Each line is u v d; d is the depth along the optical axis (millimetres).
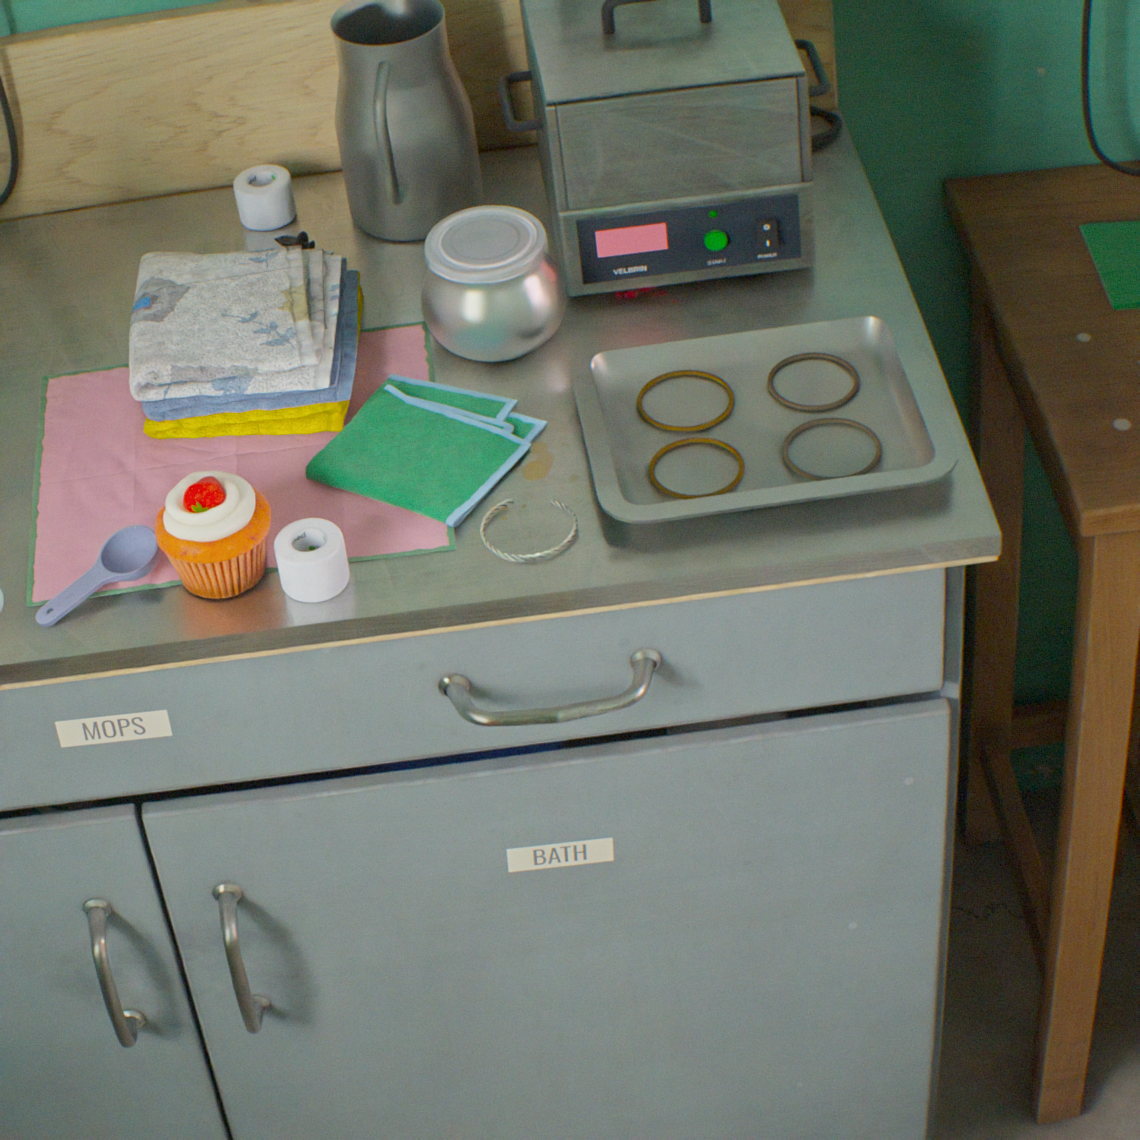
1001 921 2434
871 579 1657
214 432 1801
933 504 1629
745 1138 2066
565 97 1728
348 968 1913
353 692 1724
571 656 1702
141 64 1969
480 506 1704
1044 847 2491
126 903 1863
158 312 1852
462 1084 2010
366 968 1913
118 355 1901
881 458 1669
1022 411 2017
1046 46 1966
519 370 1805
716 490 1674
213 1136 2054
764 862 1839
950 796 1819
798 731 1750
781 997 1943
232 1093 2015
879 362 1740
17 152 2013
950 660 1728
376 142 1889
